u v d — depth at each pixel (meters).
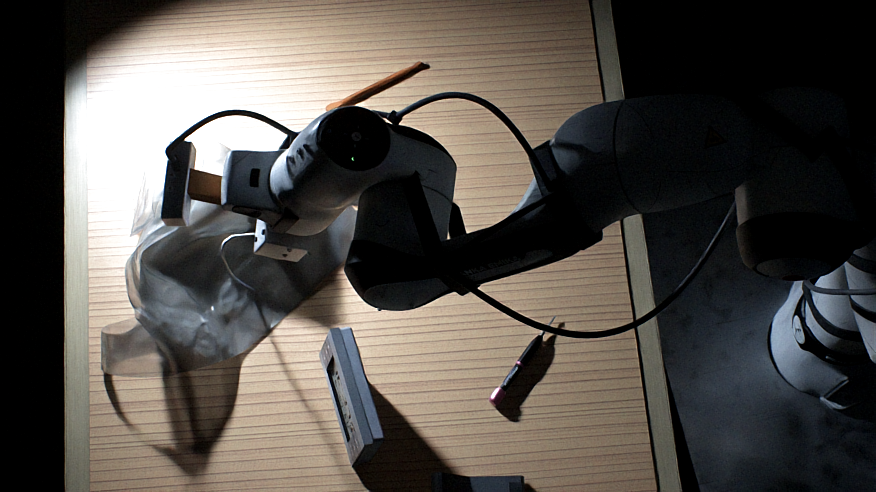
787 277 1.369
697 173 1.329
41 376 2.635
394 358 1.870
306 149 1.445
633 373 1.870
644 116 1.349
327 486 1.813
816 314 1.791
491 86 2.004
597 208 1.382
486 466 1.825
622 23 2.903
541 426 1.844
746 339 1.977
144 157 1.957
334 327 1.882
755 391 1.952
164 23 2.026
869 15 2.920
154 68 2.002
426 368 1.866
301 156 1.454
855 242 1.367
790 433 1.934
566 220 1.378
